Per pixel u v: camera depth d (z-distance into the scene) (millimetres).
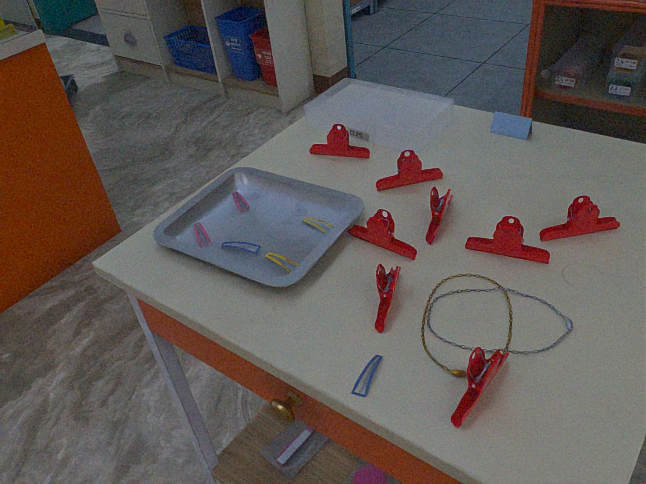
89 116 2992
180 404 965
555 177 821
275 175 863
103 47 3823
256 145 2562
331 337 632
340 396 571
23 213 1827
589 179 808
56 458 1430
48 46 3964
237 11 2846
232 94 2964
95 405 1544
